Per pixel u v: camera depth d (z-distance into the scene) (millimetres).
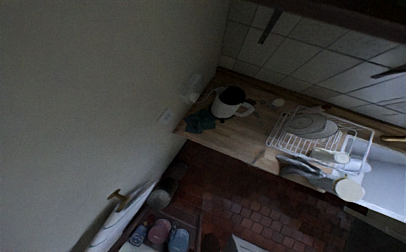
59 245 287
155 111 312
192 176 1361
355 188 405
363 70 353
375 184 682
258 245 1207
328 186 432
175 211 1278
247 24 353
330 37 306
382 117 510
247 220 1258
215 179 1354
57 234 254
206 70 483
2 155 109
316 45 338
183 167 1202
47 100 114
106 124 194
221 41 437
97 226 441
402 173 623
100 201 341
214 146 557
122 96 189
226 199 1305
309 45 343
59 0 87
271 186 1336
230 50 472
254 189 1329
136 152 359
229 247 1146
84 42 113
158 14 161
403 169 627
